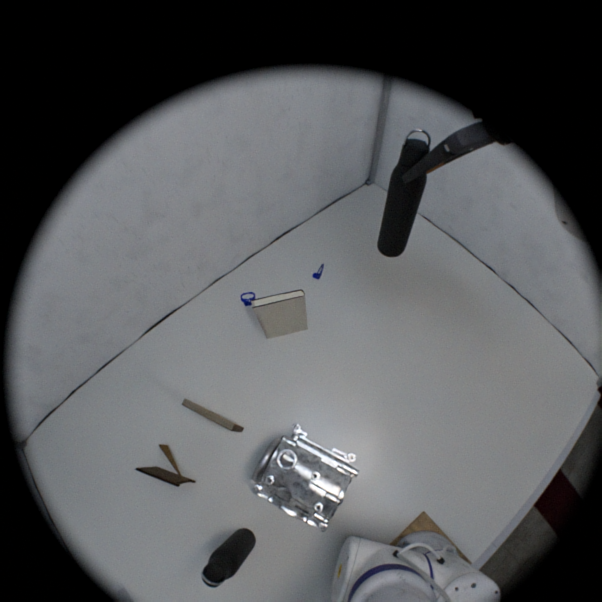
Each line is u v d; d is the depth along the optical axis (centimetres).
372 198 112.6
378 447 81.0
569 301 79.8
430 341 90.9
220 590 69.8
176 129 52.5
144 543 74.2
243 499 77.8
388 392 86.1
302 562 71.9
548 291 85.2
